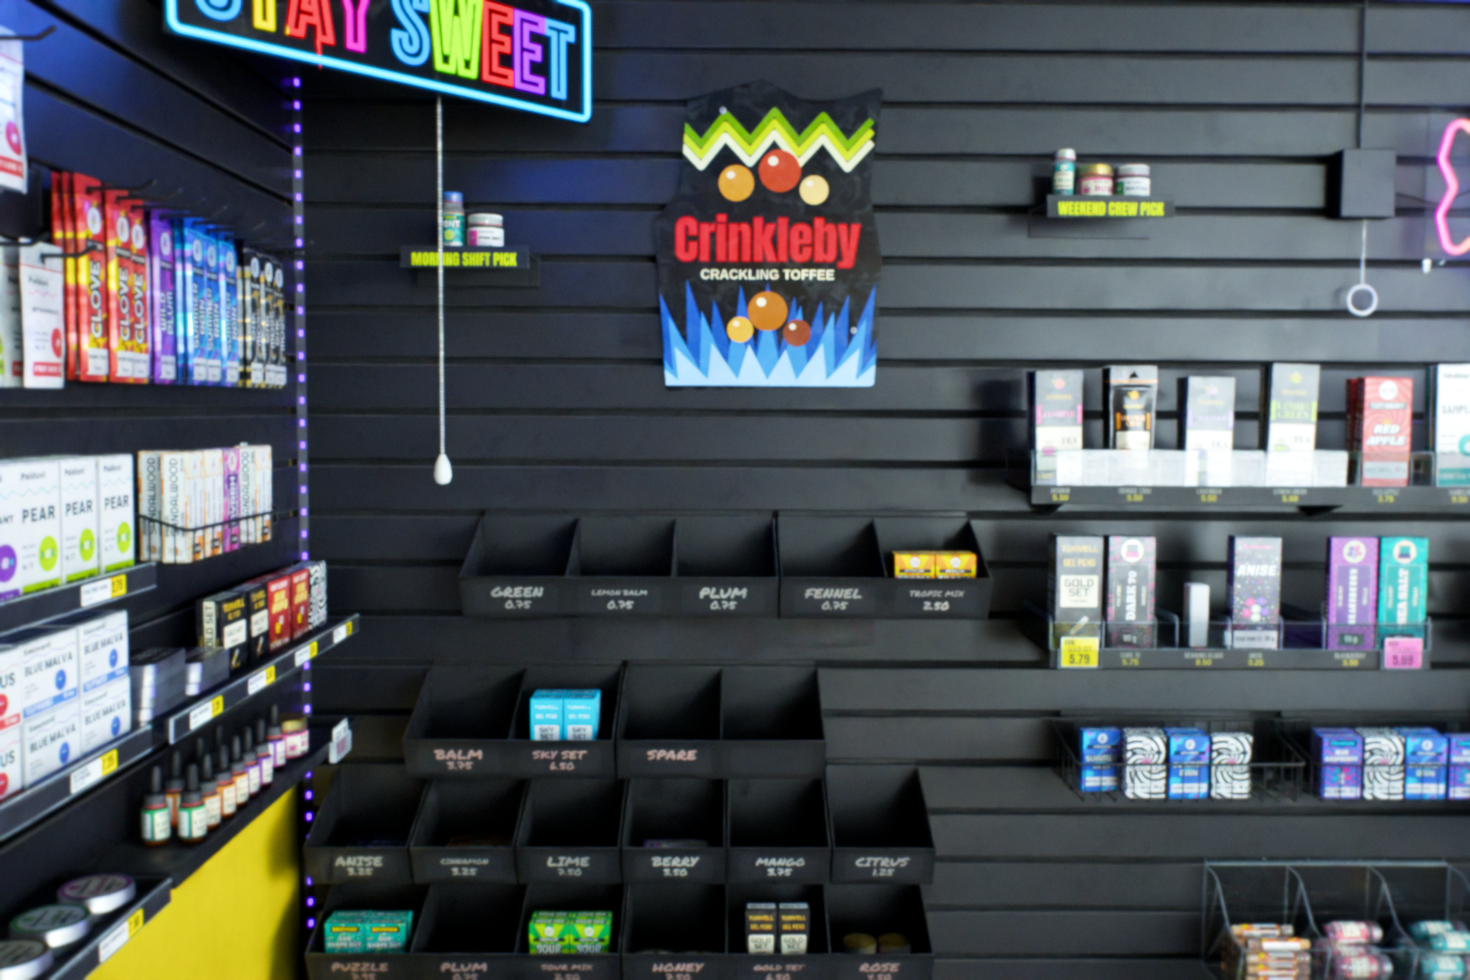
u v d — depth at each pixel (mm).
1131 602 1729
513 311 1874
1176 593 1895
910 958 1755
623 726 1827
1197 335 1871
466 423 1868
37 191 1153
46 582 1021
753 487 1879
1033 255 1861
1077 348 1870
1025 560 1890
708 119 1839
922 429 1876
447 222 1783
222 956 1637
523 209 1865
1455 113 1855
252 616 1506
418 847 1737
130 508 1163
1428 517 1908
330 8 1475
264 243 1560
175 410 1481
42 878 1167
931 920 1924
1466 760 1776
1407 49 1847
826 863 1755
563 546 1878
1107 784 1805
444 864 1751
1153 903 1926
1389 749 1773
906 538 1883
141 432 1361
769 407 1871
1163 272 1864
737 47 1839
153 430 1389
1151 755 1772
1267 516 1905
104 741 1119
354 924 1780
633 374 1866
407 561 1897
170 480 1241
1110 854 1920
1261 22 1842
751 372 1864
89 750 1093
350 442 1868
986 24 1838
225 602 1431
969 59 1841
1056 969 1931
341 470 1871
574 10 1741
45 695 1024
